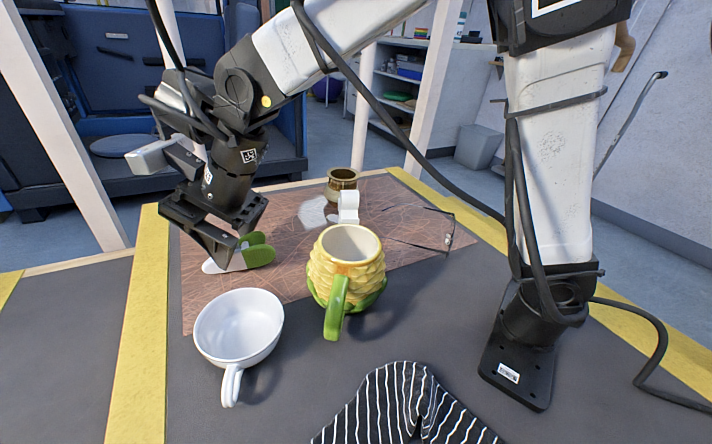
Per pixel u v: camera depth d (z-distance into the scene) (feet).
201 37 6.551
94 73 6.106
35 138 4.282
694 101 4.695
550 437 0.918
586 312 0.910
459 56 6.988
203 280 1.377
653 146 5.230
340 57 0.726
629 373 1.116
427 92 2.464
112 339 1.455
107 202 1.899
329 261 1.065
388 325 1.233
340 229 1.259
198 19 6.357
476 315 1.306
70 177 1.676
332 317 0.952
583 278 0.898
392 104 8.928
